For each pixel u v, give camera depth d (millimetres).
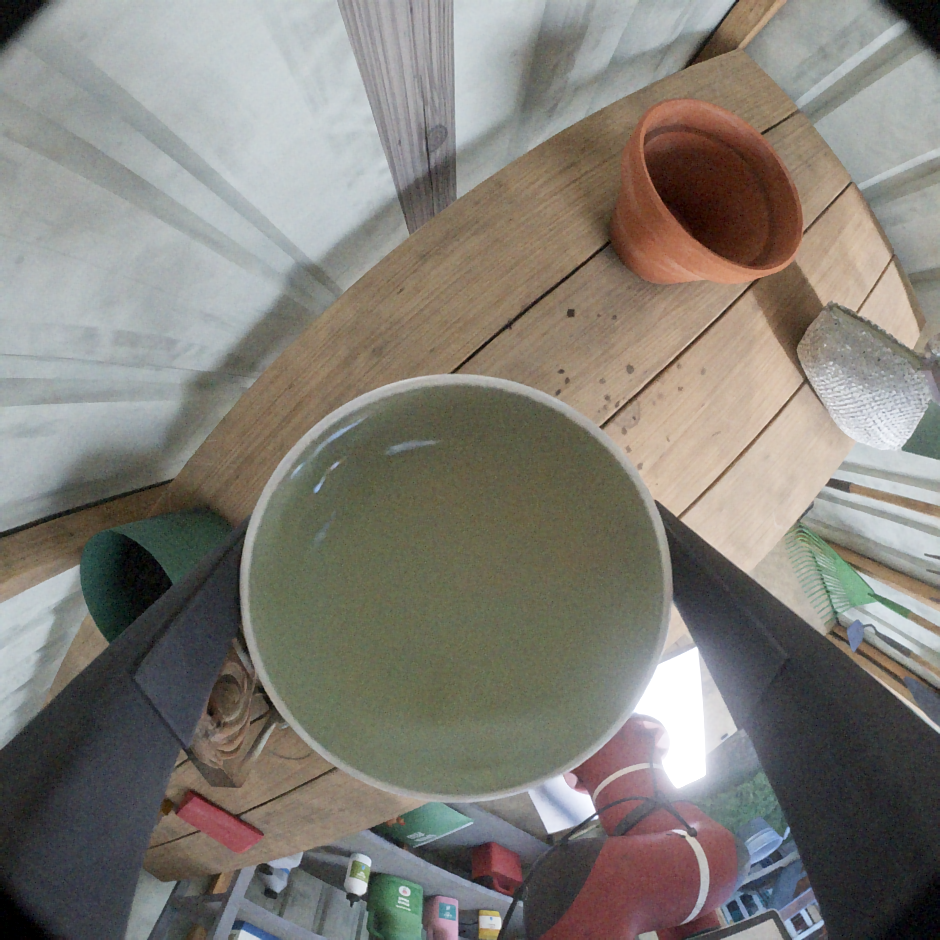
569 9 200
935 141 167
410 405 92
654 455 381
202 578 67
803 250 348
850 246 344
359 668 88
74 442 253
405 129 267
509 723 83
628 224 283
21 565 219
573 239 351
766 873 1375
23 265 110
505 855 1331
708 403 374
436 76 223
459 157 366
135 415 314
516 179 341
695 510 390
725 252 297
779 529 395
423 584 97
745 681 53
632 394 373
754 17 235
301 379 367
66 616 461
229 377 454
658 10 234
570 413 88
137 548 310
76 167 100
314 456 87
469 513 100
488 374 369
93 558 272
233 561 77
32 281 123
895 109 191
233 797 451
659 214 222
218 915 403
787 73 298
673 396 373
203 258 236
